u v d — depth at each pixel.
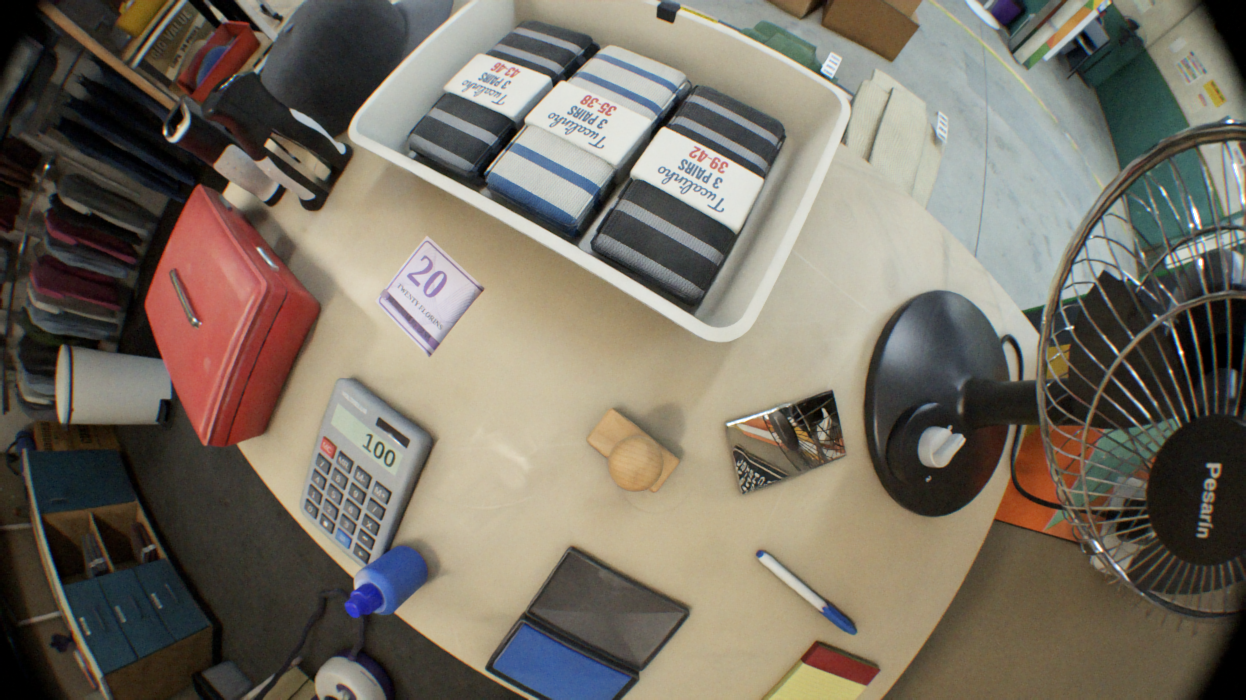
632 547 0.264
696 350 0.280
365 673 0.837
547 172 0.260
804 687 0.237
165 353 0.198
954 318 0.260
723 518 0.266
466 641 0.253
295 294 0.243
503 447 0.272
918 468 0.233
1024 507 0.247
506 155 0.262
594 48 0.290
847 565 0.259
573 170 0.260
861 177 0.298
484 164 0.276
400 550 0.250
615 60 0.273
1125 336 0.069
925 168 0.503
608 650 0.250
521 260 0.288
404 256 0.290
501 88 0.266
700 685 0.248
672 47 0.277
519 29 0.280
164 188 0.929
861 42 1.210
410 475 0.253
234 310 0.201
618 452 0.203
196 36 0.548
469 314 0.284
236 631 0.909
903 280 0.287
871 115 0.500
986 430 0.236
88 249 0.576
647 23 0.264
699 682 0.248
